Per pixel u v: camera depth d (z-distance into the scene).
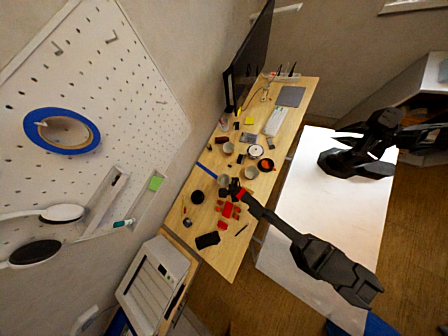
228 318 1.134
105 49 0.280
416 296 0.857
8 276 0.310
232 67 0.475
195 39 0.513
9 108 0.211
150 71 0.386
